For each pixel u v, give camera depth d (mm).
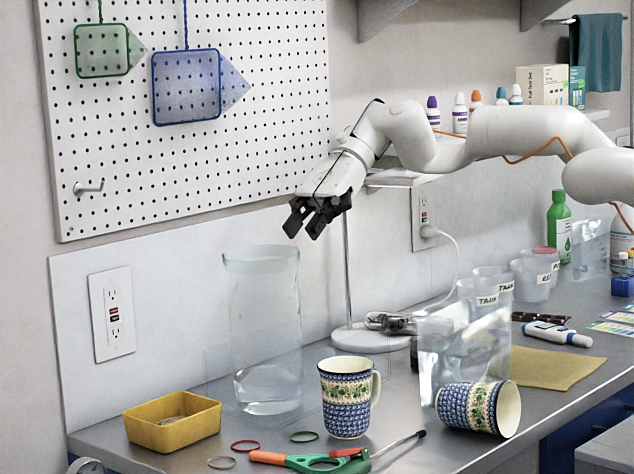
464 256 2519
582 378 1843
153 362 1827
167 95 1779
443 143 2076
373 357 2024
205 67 1755
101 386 1748
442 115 2408
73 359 1701
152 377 1829
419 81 2331
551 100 2472
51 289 1660
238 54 1891
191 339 1888
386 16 2098
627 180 1601
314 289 2124
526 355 1981
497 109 1743
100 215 1700
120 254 1750
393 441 1611
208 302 1910
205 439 1657
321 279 2137
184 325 1872
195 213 1852
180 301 1860
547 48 2726
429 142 1859
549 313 2263
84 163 1667
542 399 1756
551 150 1698
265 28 1935
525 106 1724
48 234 1651
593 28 2737
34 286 1642
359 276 2228
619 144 3056
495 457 1568
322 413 1743
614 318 2196
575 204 2904
